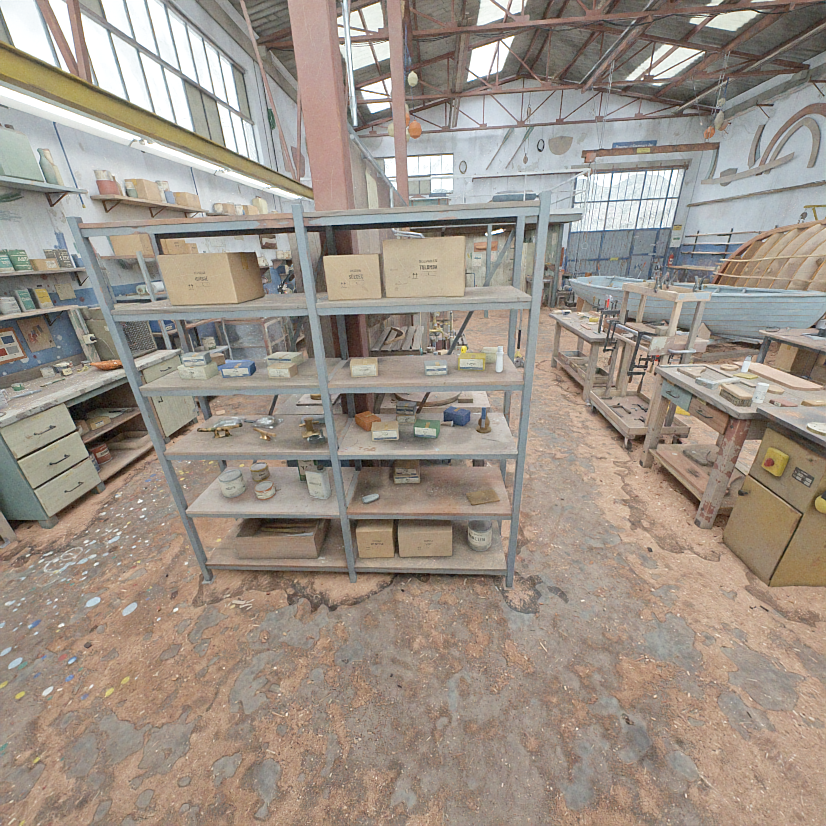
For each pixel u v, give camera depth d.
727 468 2.153
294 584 2.096
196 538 2.015
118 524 2.634
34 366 3.134
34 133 3.155
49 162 3.130
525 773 1.308
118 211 3.977
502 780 1.293
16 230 3.012
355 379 1.622
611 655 1.668
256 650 1.754
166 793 1.297
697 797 1.235
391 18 4.403
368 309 1.441
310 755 1.379
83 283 3.575
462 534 2.214
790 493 1.820
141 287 3.944
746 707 1.464
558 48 10.559
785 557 1.864
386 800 1.258
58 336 3.334
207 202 5.517
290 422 2.038
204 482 3.084
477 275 14.506
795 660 1.618
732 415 2.026
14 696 1.609
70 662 1.736
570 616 1.850
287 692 1.580
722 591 1.946
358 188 2.059
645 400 3.811
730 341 5.759
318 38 1.454
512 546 1.892
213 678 1.645
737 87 10.853
